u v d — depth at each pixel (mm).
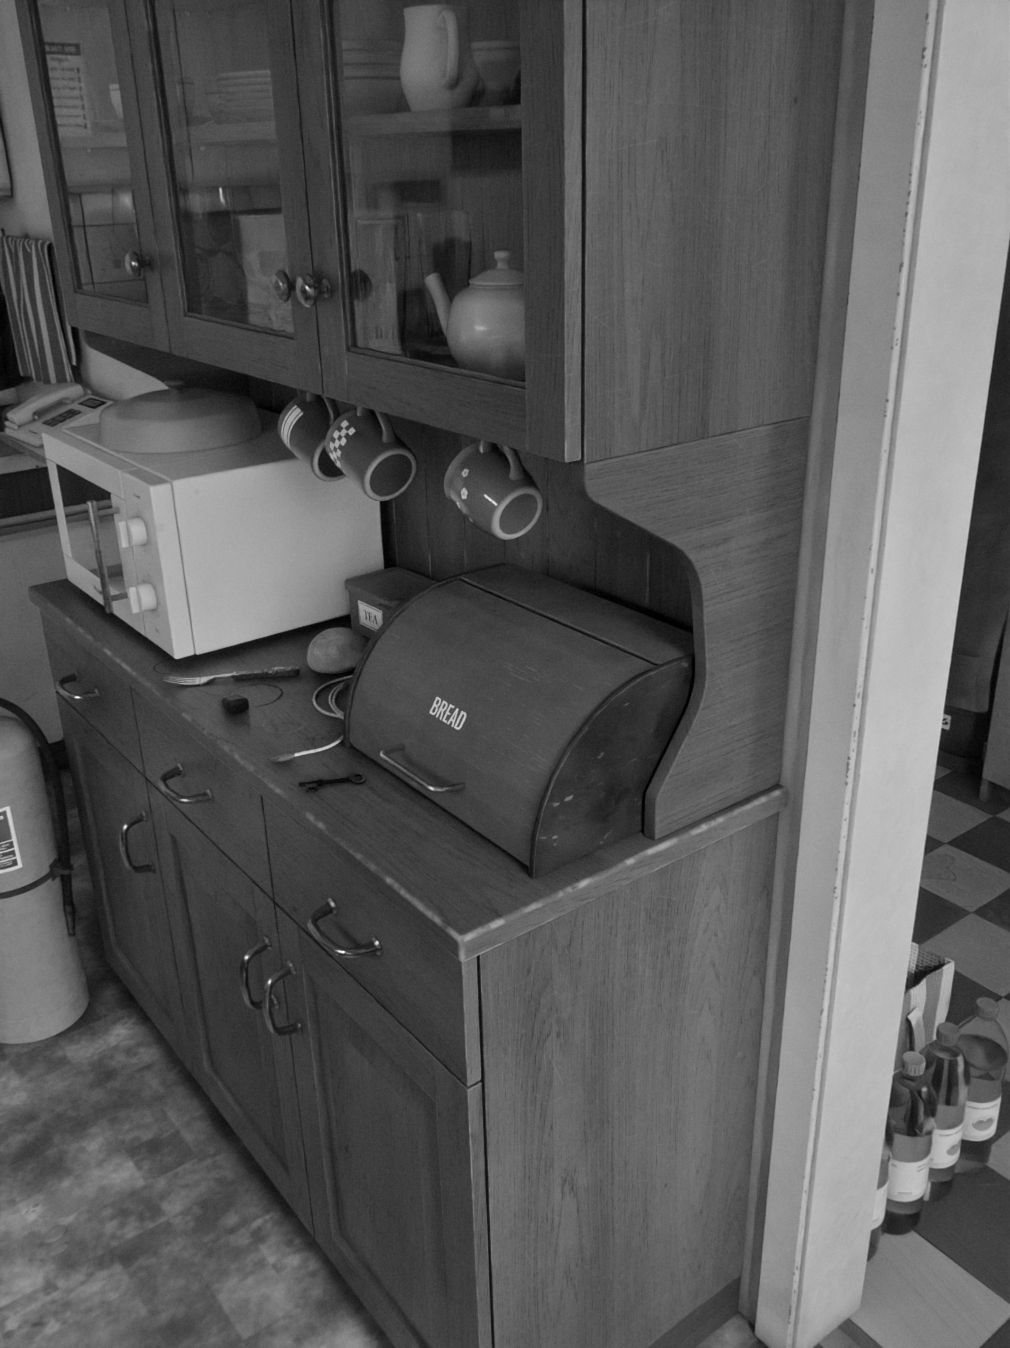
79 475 1843
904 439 1138
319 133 1202
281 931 1525
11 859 2142
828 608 1238
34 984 2250
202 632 1721
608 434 1045
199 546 1676
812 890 1365
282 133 1259
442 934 1140
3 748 2087
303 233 1279
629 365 1034
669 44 954
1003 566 1351
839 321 1149
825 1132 1490
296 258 1305
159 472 1668
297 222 1283
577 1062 1303
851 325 1126
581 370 1010
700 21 966
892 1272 1782
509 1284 1356
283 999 1588
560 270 968
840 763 1280
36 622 3092
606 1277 1477
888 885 1390
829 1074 1448
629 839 1267
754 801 1336
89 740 2040
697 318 1066
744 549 1204
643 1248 1509
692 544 1155
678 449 1103
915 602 1238
